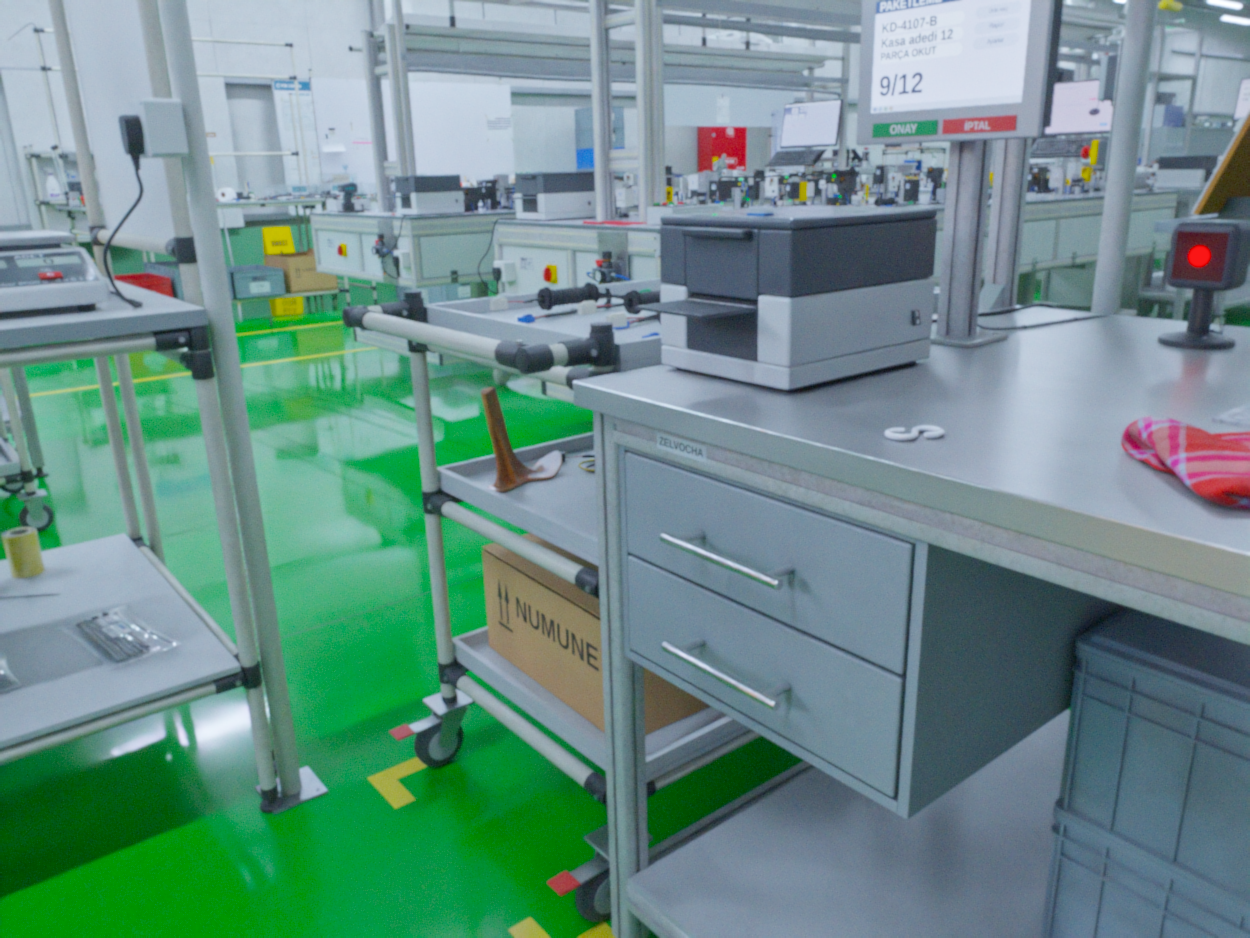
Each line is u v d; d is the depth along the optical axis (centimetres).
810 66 688.7
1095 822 106.1
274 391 515.7
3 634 177.0
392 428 434.0
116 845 165.6
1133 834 103.1
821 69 1502.0
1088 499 69.9
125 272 947.0
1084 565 71.2
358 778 182.3
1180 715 96.4
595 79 355.2
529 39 532.7
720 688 107.4
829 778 152.4
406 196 463.6
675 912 125.8
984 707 94.8
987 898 126.8
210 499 343.8
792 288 100.5
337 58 1040.4
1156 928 103.2
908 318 114.3
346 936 144.5
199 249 147.7
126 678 160.2
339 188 515.8
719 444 95.9
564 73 572.9
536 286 386.1
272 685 170.2
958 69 117.7
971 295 131.1
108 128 185.4
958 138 119.7
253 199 776.5
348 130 911.8
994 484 73.7
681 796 174.7
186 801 176.8
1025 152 155.6
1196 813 97.2
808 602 93.9
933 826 140.8
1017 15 110.8
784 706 99.7
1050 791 147.9
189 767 187.1
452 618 247.0
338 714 204.2
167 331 145.6
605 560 119.9
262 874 157.8
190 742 195.4
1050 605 99.0
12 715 149.9
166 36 138.8
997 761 155.6
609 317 140.7
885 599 86.2
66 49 193.7
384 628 242.5
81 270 147.5
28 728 146.2
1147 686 98.5
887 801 91.5
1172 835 99.7
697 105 1134.3
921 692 86.5
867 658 89.4
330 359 602.1
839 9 430.0
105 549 216.8
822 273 103.0
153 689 156.5
